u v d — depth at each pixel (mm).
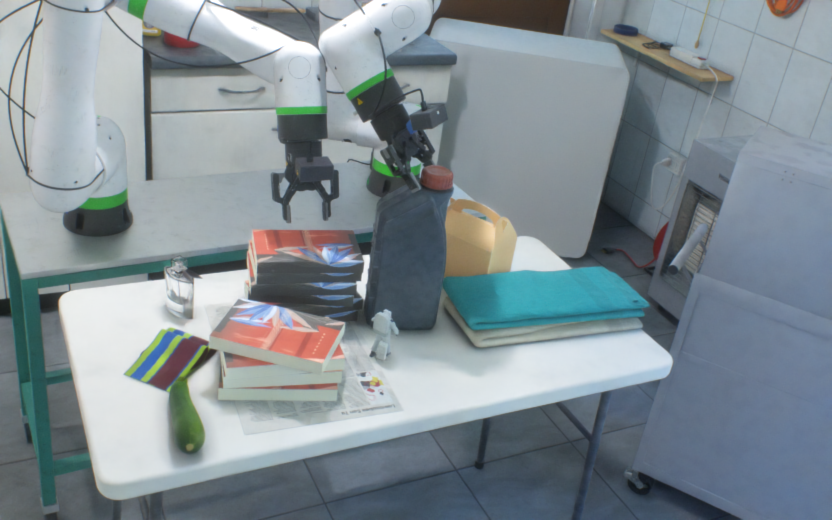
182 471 1431
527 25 4157
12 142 2647
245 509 2345
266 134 3067
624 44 4180
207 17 1792
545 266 2202
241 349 1578
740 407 2325
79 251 1946
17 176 2702
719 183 3131
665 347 3319
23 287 1857
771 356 2231
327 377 1623
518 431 2774
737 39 3568
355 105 1714
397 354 1787
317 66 1718
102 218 2005
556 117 3550
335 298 1806
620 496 2575
